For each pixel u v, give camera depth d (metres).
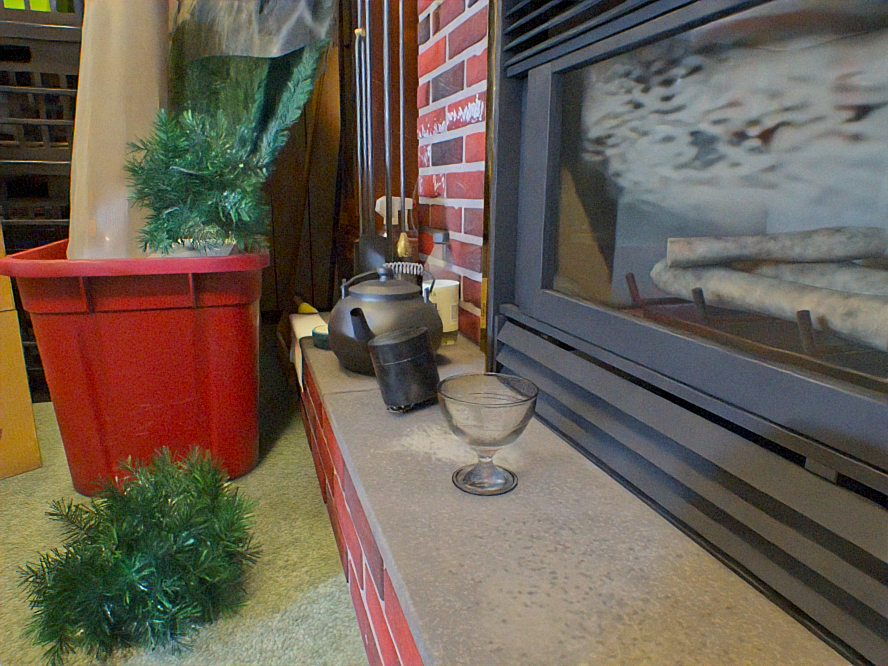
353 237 1.577
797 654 0.381
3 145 1.357
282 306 2.360
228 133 1.296
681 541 0.503
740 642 0.391
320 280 2.383
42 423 1.349
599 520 0.534
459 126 1.142
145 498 0.761
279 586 0.802
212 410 1.036
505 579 0.452
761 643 0.390
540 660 0.374
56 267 0.864
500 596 0.433
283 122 1.239
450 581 0.449
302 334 1.179
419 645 0.401
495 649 0.383
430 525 0.524
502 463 0.645
